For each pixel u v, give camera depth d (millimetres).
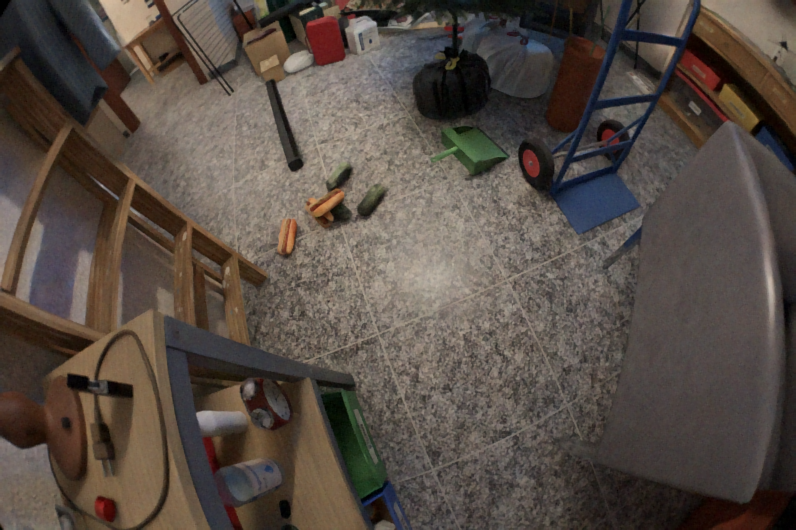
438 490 762
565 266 1010
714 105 971
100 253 398
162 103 1841
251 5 1729
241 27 1858
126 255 512
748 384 208
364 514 472
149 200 520
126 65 2574
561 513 690
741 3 507
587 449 580
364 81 1508
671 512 604
